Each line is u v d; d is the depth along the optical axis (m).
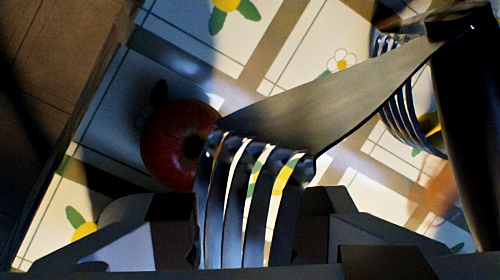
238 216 0.103
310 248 0.097
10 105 1.008
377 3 0.345
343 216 0.092
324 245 0.096
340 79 0.119
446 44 0.116
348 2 0.339
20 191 1.079
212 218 0.111
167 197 0.105
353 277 0.053
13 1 0.938
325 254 0.097
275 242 0.085
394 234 0.083
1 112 1.008
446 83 0.132
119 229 0.090
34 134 1.043
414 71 0.105
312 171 0.082
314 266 0.061
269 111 0.115
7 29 0.953
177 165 0.282
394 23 0.349
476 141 0.132
